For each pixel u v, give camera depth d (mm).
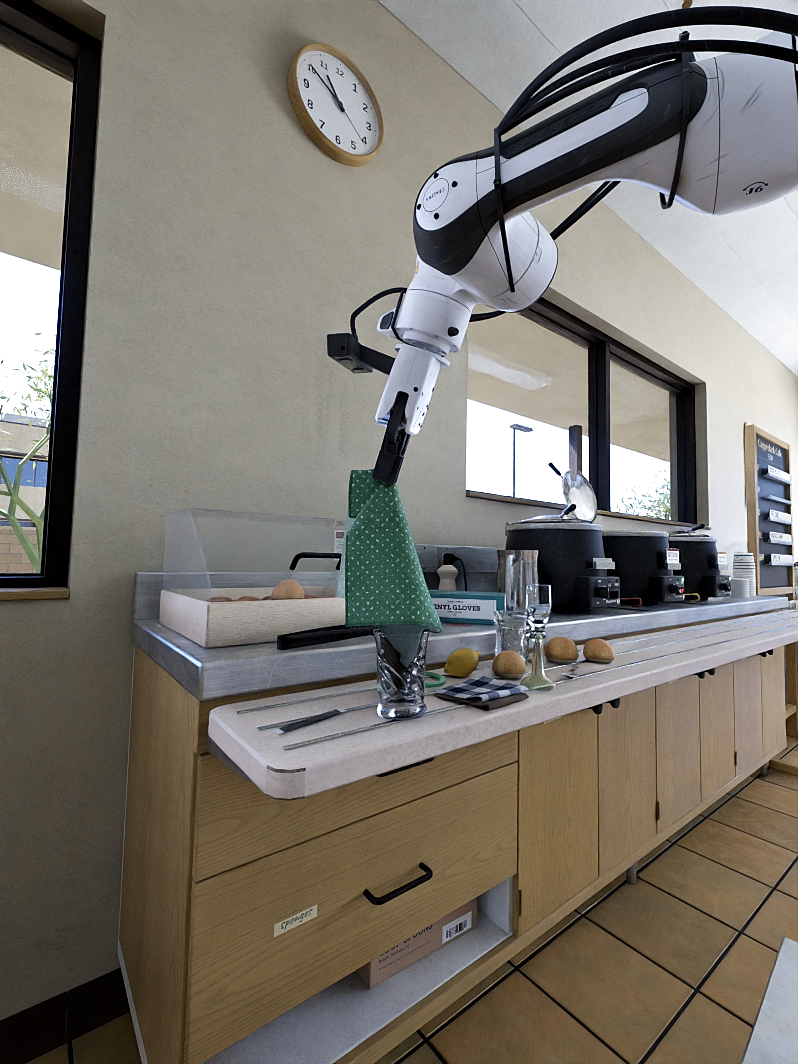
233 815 719
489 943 1086
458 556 1711
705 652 1184
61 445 1130
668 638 1396
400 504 653
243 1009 718
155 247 1203
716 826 1933
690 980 1214
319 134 1467
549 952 1292
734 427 3712
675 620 1622
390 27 1705
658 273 2979
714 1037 1068
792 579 3004
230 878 713
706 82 351
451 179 445
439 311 576
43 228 2555
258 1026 731
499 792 1083
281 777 486
